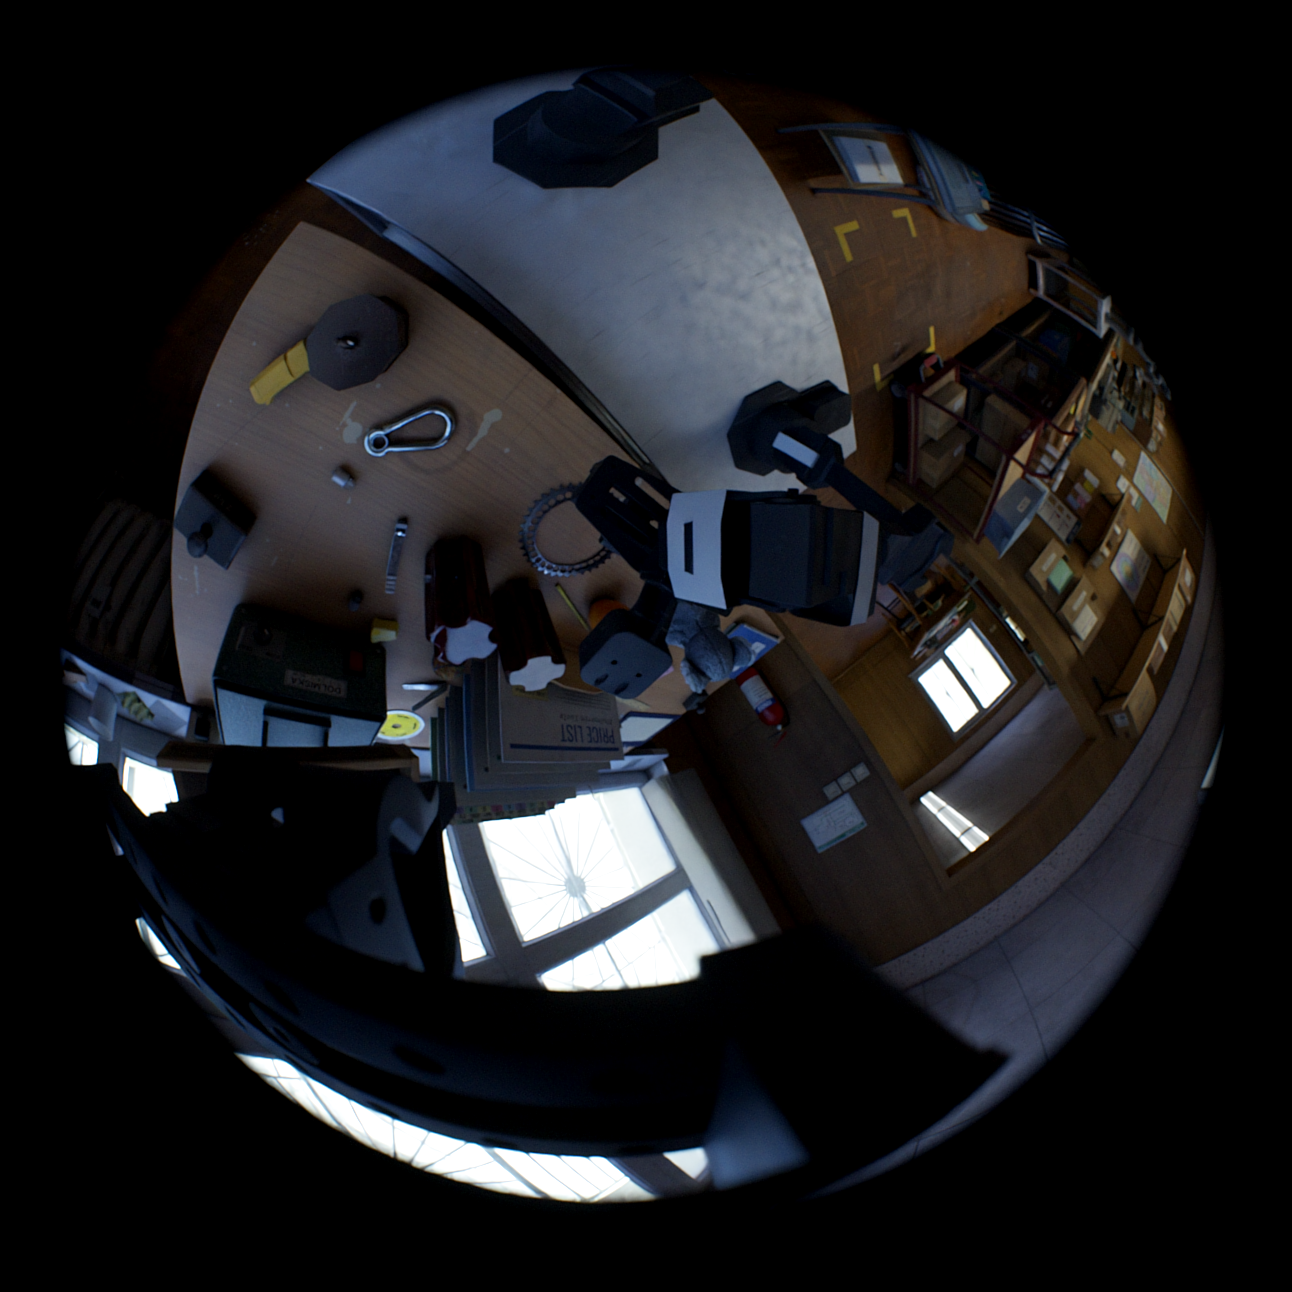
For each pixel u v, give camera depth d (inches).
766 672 82.70
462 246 7.28
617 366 16.04
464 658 14.10
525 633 16.91
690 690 44.82
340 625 15.36
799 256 11.66
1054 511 43.28
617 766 59.27
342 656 14.76
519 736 19.88
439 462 12.26
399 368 8.33
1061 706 92.33
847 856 60.30
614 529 8.51
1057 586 41.90
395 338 6.13
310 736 12.56
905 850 53.47
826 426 22.48
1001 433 40.38
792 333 16.88
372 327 5.40
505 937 26.74
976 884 40.59
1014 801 75.88
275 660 10.95
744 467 25.48
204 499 5.33
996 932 31.59
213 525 6.28
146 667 7.63
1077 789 30.88
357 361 5.98
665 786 55.29
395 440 10.48
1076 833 27.14
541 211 7.06
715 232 9.99
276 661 10.99
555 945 29.88
